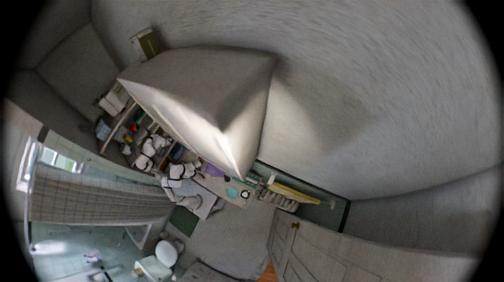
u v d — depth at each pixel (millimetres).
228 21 123
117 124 440
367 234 297
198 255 1158
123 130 676
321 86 171
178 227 1339
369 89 114
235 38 154
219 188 963
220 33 150
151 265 548
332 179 460
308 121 263
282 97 242
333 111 199
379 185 283
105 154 379
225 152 197
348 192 494
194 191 981
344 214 569
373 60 76
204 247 1248
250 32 135
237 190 907
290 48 138
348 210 556
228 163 288
